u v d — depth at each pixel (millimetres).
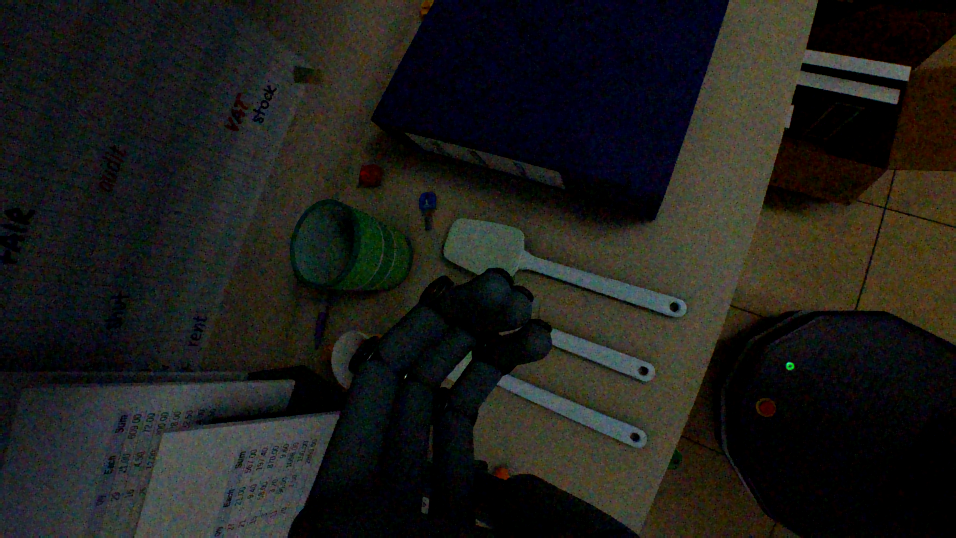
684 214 327
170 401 282
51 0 201
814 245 1015
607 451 319
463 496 105
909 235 929
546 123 310
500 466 351
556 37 328
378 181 448
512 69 335
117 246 283
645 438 305
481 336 133
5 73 195
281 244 442
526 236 377
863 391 736
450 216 412
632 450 312
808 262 1015
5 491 208
